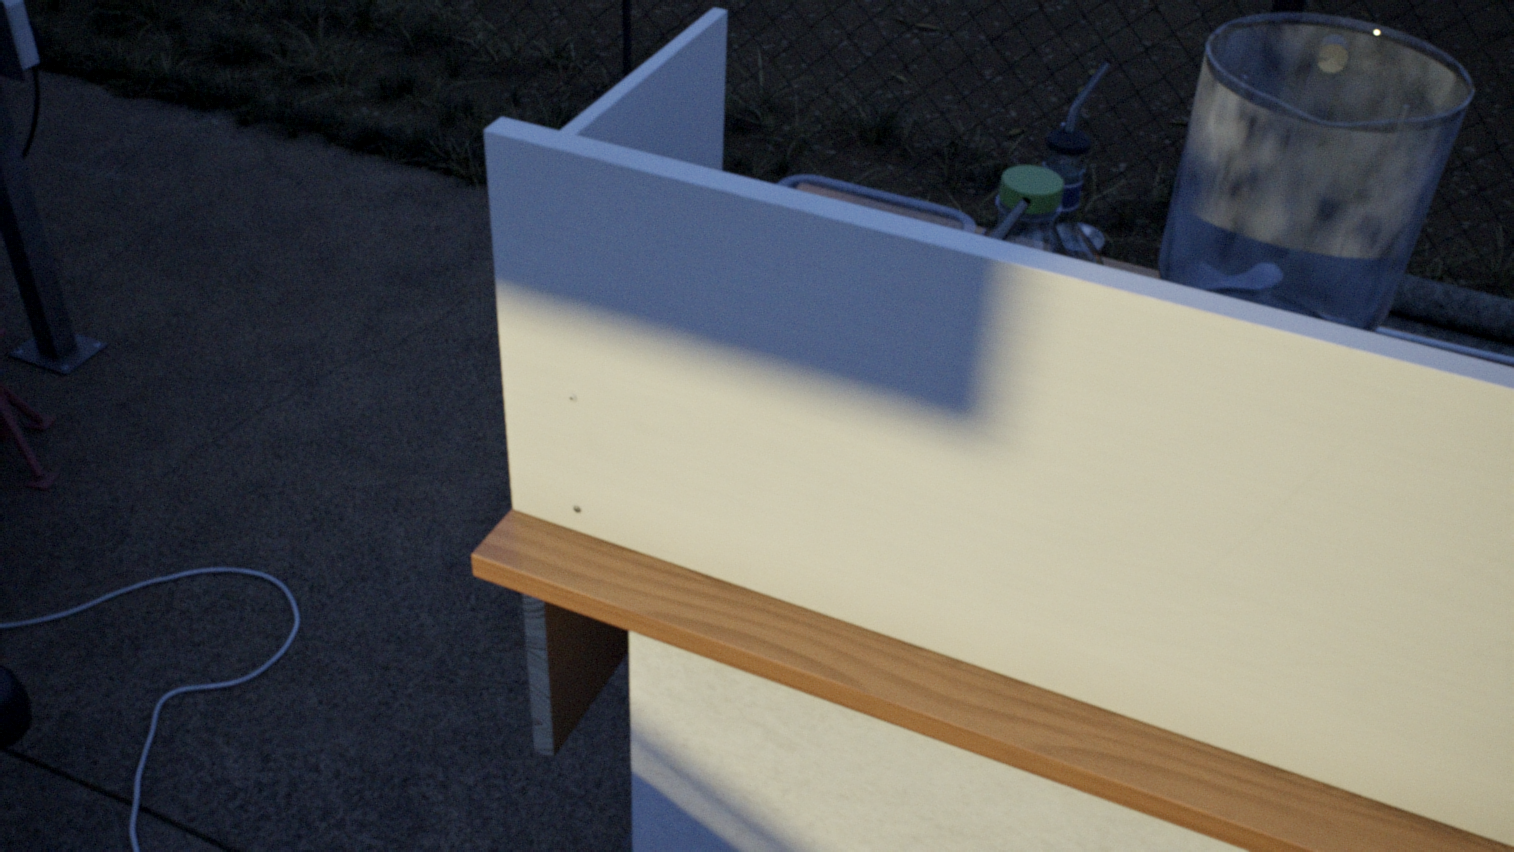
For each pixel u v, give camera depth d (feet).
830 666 3.121
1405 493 2.498
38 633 7.203
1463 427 2.389
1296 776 2.941
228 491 8.098
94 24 12.802
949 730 3.026
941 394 2.777
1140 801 2.916
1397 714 2.761
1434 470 2.452
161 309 9.474
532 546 3.376
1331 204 2.756
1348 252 2.819
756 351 2.902
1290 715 2.866
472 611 7.453
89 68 12.033
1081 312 2.557
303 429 8.560
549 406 3.226
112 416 8.577
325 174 10.982
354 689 7.008
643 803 3.660
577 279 2.987
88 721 6.781
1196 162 2.923
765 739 3.323
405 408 8.761
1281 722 2.885
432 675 7.100
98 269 9.815
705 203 2.753
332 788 6.543
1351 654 2.728
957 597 3.050
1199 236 2.955
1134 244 10.349
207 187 10.750
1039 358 2.644
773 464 3.052
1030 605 2.981
